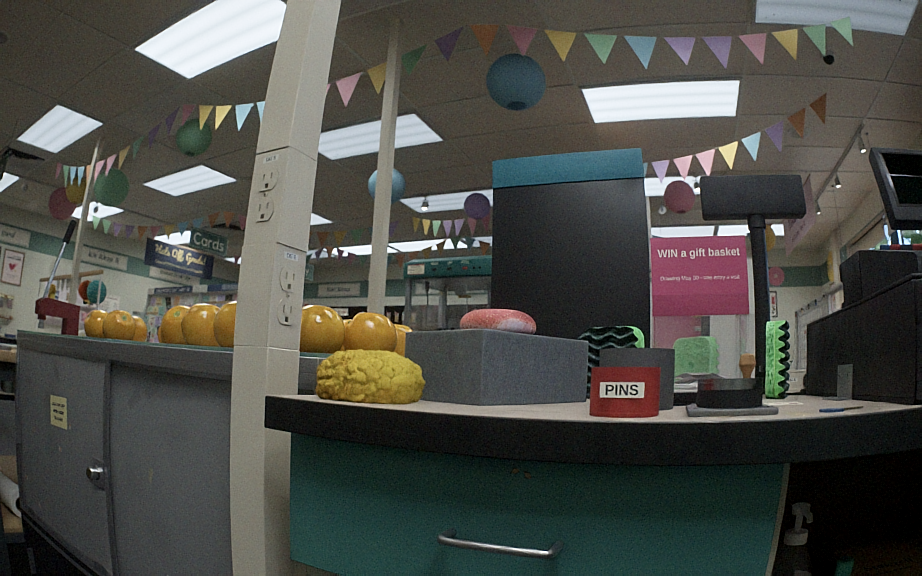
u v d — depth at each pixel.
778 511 0.332
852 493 0.652
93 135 4.157
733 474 0.343
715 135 3.765
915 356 0.271
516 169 1.025
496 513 0.424
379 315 0.920
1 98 3.129
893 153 0.509
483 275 2.529
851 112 2.817
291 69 0.643
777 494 0.321
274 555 0.562
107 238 7.964
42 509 1.061
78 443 0.970
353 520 0.483
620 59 2.966
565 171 0.979
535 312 0.970
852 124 2.974
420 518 0.453
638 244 0.901
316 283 10.549
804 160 3.836
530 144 4.430
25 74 2.874
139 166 5.042
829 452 0.284
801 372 0.806
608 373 0.403
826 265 6.133
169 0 2.425
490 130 4.223
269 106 0.648
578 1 2.459
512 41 2.924
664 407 0.468
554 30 2.488
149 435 0.861
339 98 3.771
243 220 6.512
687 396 0.532
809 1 1.872
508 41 2.937
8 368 1.226
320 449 0.511
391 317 9.581
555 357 0.632
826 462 0.694
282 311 0.607
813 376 0.598
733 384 0.369
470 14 2.693
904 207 0.477
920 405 0.255
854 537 0.621
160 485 0.833
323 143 4.563
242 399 0.590
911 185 0.478
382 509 0.471
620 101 3.470
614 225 0.925
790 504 0.713
